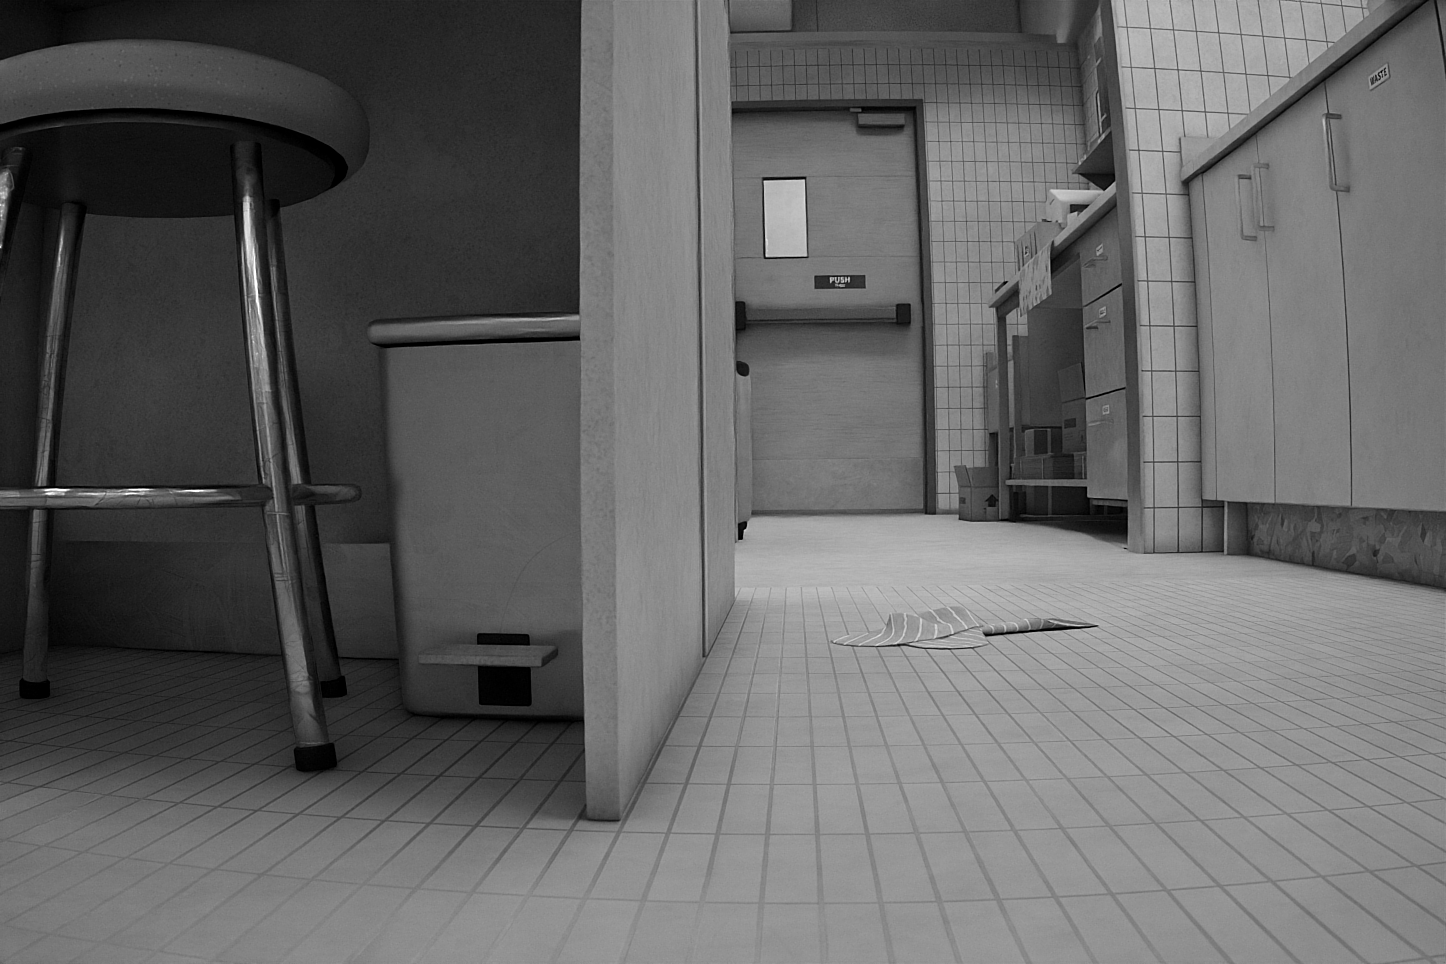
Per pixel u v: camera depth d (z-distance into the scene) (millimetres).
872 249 5856
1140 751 709
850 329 5869
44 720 799
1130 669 1023
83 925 414
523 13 1131
